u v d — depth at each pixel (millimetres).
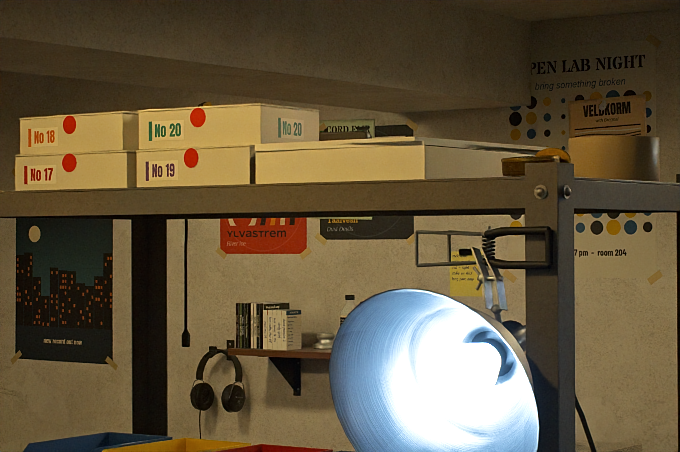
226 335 5048
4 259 5569
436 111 4642
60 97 5431
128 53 3191
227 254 5047
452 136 4613
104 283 5318
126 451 2035
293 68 3614
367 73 3845
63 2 3047
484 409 1592
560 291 1584
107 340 5311
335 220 4827
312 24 3672
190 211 1831
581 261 4393
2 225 5574
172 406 5164
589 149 1792
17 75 5539
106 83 5320
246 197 1788
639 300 4302
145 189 1867
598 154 1786
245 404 5007
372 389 1586
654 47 4281
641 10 4278
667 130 4261
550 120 4445
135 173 1975
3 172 5573
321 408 4853
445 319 1575
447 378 1543
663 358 4265
